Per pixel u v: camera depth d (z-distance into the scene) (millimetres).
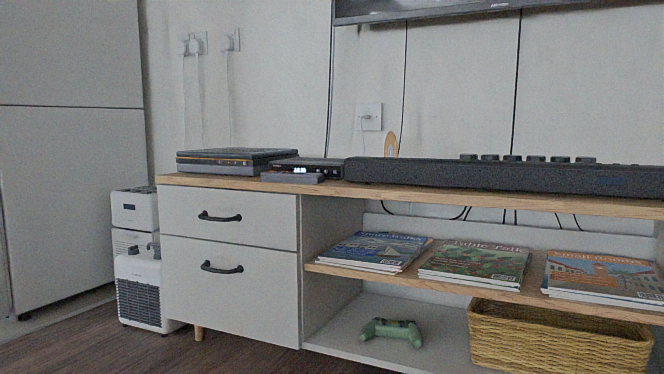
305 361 1256
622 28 1166
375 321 1201
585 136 1233
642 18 1145
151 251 1484
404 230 1410
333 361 1256
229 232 1194
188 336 1406
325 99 1555
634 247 1150
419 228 1389
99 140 1692
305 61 1569
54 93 1533
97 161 1689
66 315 1558
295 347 1151
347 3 1365
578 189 875
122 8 1746
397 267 1051
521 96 1289
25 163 1463
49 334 1424
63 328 1465
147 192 1628
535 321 1272
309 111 1587
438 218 1439
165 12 1808
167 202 1277
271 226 1134
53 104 1532
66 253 1603
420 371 1030
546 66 1252
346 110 1527
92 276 1699
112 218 1679
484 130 1344
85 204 1657
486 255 1129
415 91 1418
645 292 883
